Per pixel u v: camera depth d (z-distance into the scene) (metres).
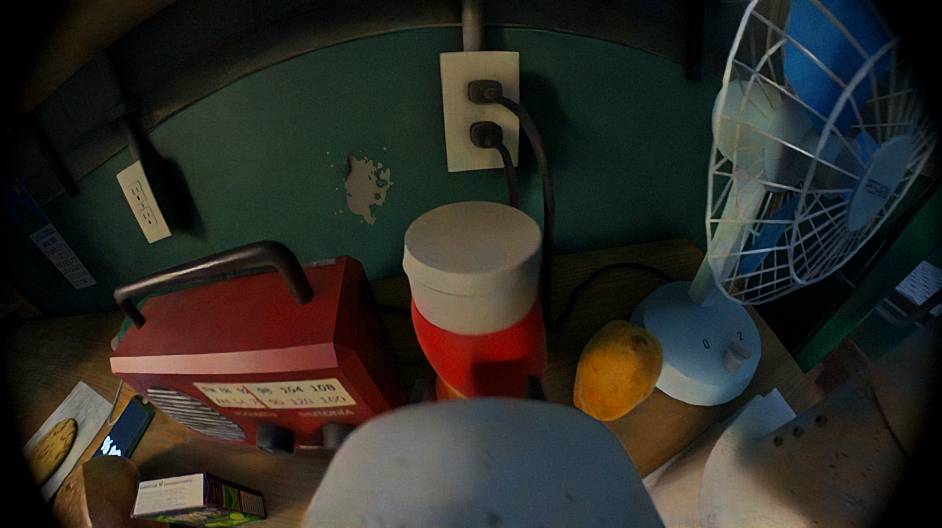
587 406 0.188
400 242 0.352
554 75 0.252
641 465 0.160
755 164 0.128
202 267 0.103
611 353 0.184
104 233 0.207
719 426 0.139
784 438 0.059
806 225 0.376
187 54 0.140
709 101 0.273
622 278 0.343
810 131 0.077
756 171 0.130
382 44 0.209
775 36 0.182
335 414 0.140
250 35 0.160
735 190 0.132
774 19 0.164
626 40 0.225
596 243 0.406
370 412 0.146
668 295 0.266
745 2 0.159
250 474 0.148
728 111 0.139
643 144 0.314
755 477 0.062
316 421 0.144
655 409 0.198
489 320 0.097
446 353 0.107
